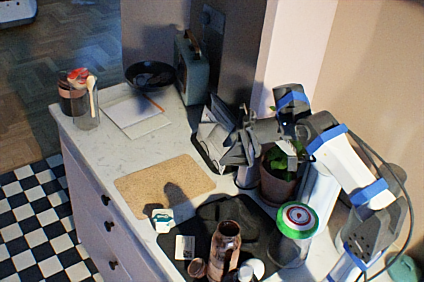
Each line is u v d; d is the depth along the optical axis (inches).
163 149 63.11
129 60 104.81
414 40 41.89
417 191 47.20
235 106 64.81
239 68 61.04
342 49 49.73
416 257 50.05
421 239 48.68
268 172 53.75
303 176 50.26
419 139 44.99
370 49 46.56
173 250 49.26
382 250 34.14
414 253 50.13
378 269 49.23
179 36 74.17
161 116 68.80
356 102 50.54
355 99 50.52
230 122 59.49
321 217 50.26
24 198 99.61
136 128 65.94
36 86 136.45
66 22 174.62
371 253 31.74
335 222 54.55
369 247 31.75
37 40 160.81
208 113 61.26
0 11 159.40
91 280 84.48
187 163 60.99
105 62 151.26
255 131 37.93
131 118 67.19
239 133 36.55
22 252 88.01
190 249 49.49
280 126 37.27
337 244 50.60
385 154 49.37
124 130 65.33
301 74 51.65
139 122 67.16
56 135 118.34
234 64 61.69
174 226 52.02
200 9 73.51
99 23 175.78
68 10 184.16
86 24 174.31
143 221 52.41
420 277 47.58
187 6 76.80
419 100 43.57
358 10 46.17
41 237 91.44
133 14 95.27
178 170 59.74
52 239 91.31
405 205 31.56
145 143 63.85
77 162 68.53
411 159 46.61
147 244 49.81
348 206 56.52
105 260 75.21
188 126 67.84
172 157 61.91
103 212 65.04
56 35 164.99
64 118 67.01
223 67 64.12
